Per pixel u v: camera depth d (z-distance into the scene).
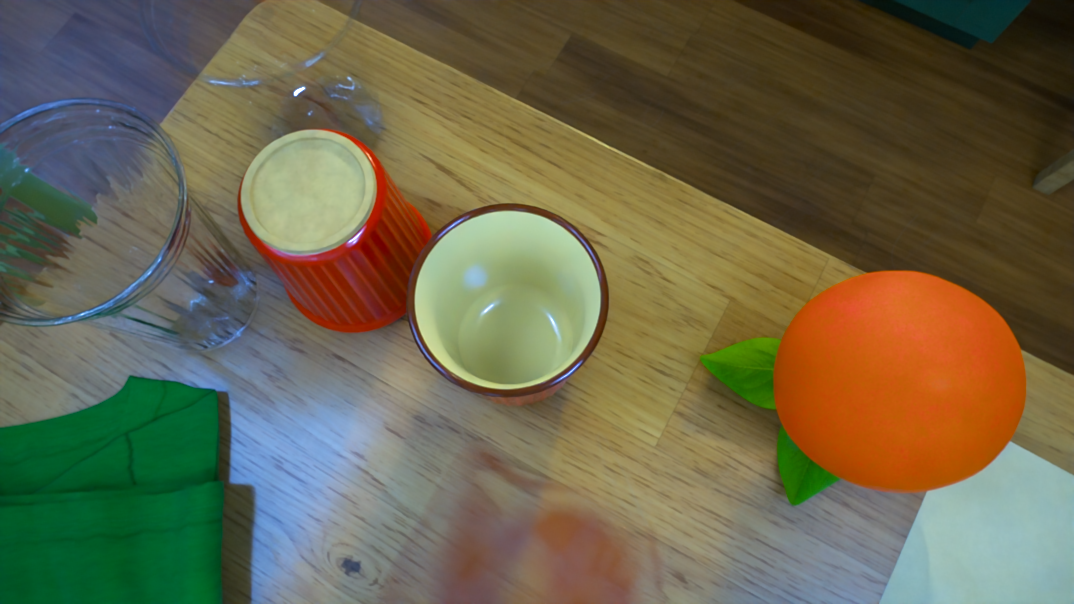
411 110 0.434
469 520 0.367
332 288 0.344
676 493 0.371
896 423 0.286
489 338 0.386
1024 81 1.285
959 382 0.280
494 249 0.344
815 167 1.241
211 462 0.367
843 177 1.235
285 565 0.363
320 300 0.358
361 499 0.371
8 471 0.375
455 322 0.369
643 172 0.421
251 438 0.380
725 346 0.392
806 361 0.310
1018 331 1.158
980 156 1.244
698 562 0.362
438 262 0.321
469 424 0.382
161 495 0.363
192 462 0.370
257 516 0.369
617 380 0.387
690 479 0.373
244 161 0.425
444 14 1.333
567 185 0.420
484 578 0.360
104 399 0.387
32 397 0.387
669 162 1.245
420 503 0.371
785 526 0.366
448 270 0.332
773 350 0.386
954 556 0.361
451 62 1.304
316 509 0.370
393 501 0.371
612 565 0.361
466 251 0.333
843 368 0.296
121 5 1.344
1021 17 1.322
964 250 1.197
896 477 0.299
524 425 0.381
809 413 0.310
